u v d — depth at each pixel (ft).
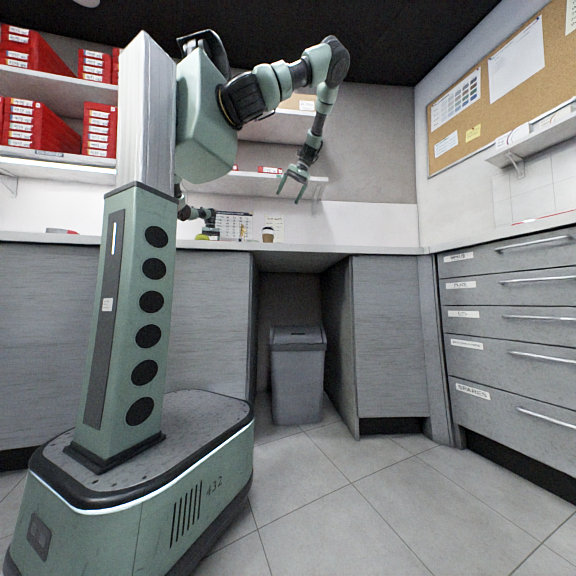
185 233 5.336
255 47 5.546
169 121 2.211
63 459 1.769
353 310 3.497
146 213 1.915
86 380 1.903
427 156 5.902
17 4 5.153
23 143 4.383
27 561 1.599
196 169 2.723
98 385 1.790
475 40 5.272
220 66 2.937
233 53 5.675
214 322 3.228
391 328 3.503
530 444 2.611
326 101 2.870
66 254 3.133
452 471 2.823
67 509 1.463
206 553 1.919
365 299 3.511
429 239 5.746
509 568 1.897
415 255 3.697
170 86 2.254
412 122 6.367
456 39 5.507
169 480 1.546
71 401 2.952
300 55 5.691
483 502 2.437
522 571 1.888
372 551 1.932
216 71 2.442
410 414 3.384
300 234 5.641
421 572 1.819
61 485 1.541
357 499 2.379
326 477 2.645
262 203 5.625
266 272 5.464
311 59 2.421
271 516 2.195
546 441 2.513
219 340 3.208
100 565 1.375
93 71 4.672
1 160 4.501
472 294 3.089
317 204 5.781
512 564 1.925
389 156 6.183
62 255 3.127
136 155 1.999
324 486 2.524
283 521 2.149
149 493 1.471
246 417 2.255
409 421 3.568
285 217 5.649
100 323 1.892
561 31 4.138
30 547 1.608
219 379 3.151
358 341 3.423
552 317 2.404
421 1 4.868
